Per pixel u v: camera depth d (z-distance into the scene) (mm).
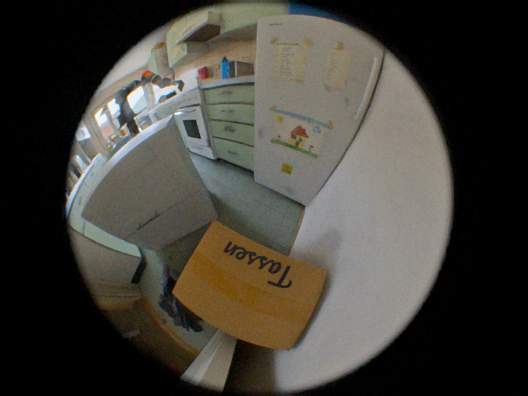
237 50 420
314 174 610
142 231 402
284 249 745
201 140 934
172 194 431
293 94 329
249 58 497
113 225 210
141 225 346
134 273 364
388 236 84
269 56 206
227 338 112
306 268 184
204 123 745
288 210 929
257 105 448
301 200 856
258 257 198
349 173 319
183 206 534
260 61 238
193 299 133
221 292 152
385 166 127
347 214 252
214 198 965
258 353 110
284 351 79
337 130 350
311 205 749
